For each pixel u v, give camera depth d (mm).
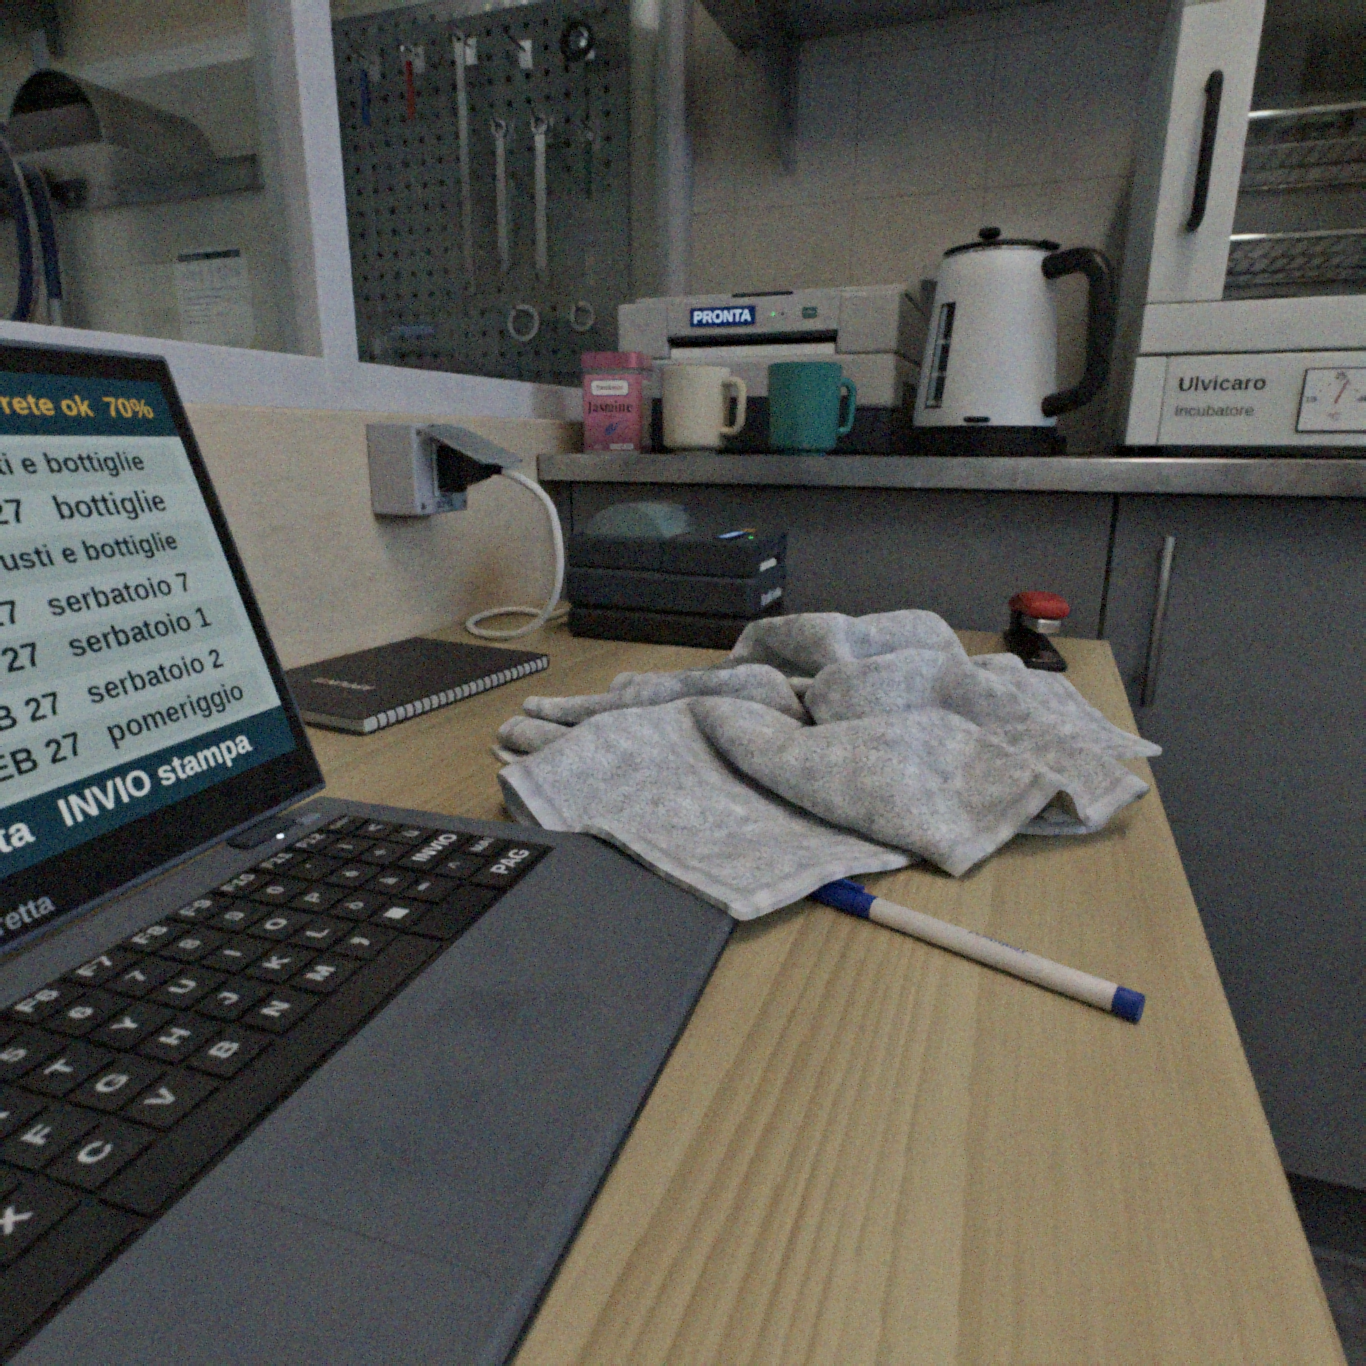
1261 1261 211
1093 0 1276
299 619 750
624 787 443
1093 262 903
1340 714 871
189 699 389
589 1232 219
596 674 741
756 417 1135
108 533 372
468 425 944
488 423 977
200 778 386
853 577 1011
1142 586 907
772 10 1318
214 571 416
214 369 692
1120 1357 189
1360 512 827
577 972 304
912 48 1371
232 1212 209
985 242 942
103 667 357
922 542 975
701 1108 259
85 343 598
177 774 376
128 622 371
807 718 532
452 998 289
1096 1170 238
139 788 359
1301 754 891
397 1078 252
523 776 435
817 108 1438
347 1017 277
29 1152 224
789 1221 222
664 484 1070
